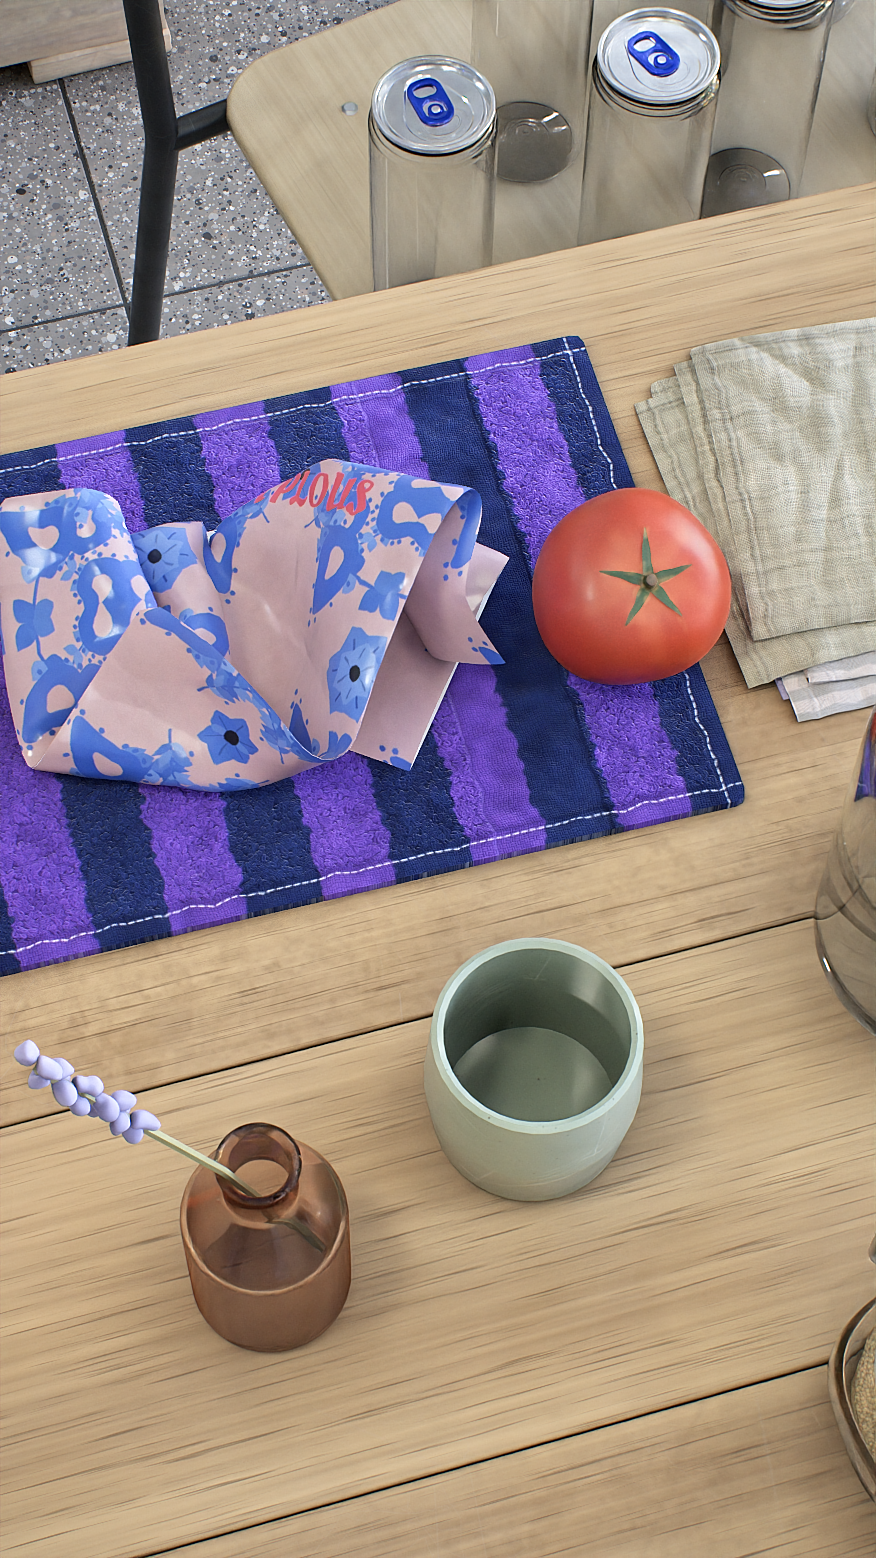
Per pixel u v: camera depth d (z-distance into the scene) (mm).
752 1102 884
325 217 1413
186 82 2041
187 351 1017
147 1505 823
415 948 908
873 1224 866
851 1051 893
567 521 920
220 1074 887
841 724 948
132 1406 837
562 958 844
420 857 918
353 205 1416
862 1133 880
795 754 943
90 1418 835
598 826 924
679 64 1259
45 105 2030
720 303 1030
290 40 2061
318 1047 891
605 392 1011
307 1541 819
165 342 1019
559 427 999
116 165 2005
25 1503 823
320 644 916
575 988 862
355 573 906
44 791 928
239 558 953
